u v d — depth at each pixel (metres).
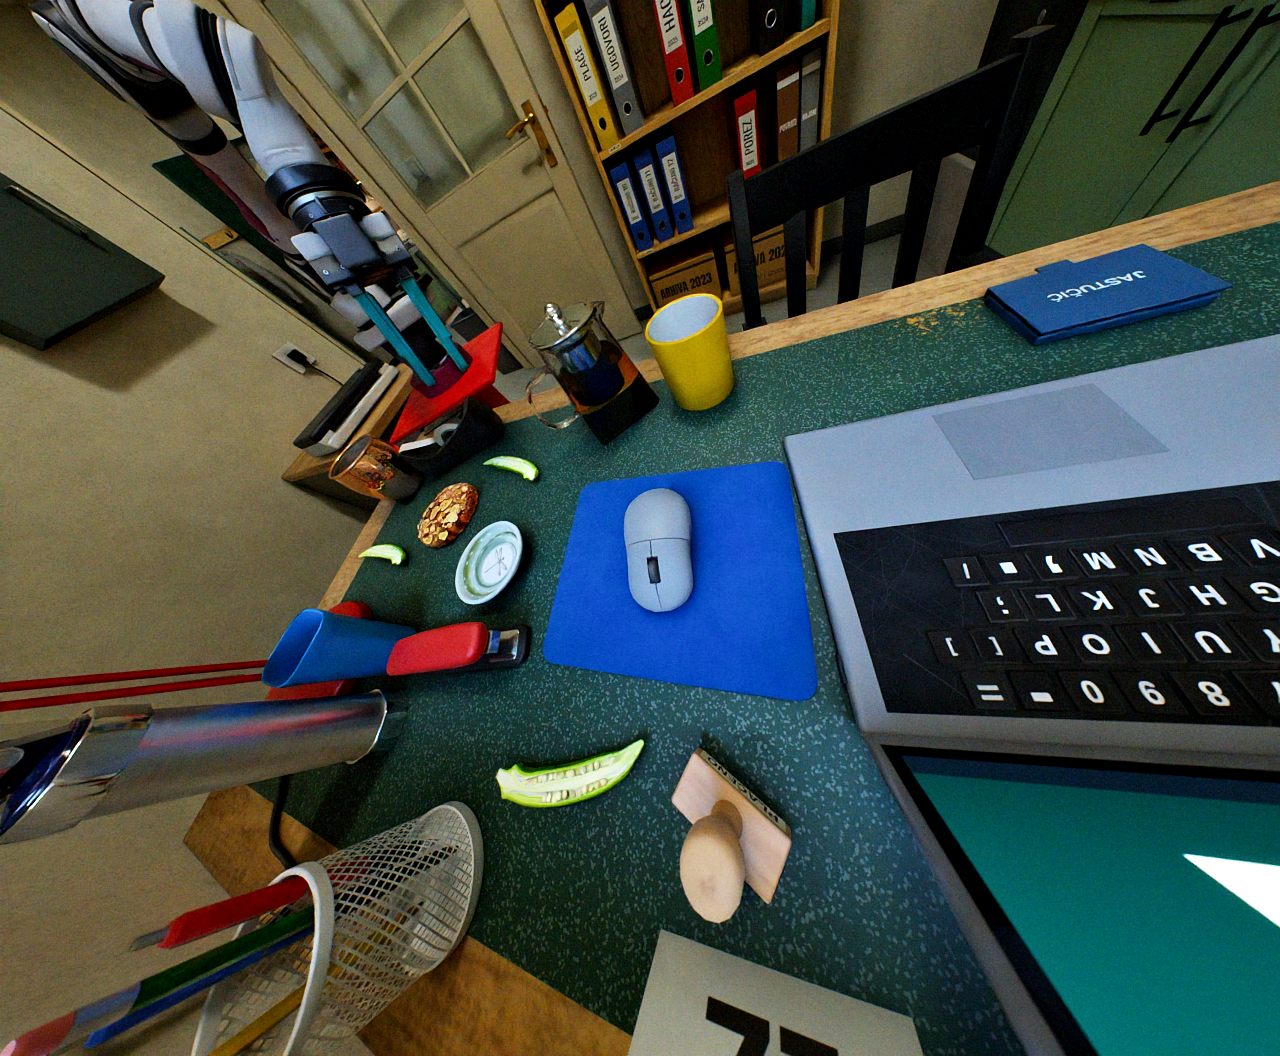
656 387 0.393
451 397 0.699
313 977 0.122
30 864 0.267
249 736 0.196
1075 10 0.656
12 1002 0.174
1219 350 0.173
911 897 0.130
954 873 0.083
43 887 0.248
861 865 0.140
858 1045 0.109
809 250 1.451
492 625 0.300
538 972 0.161
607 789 0.187
